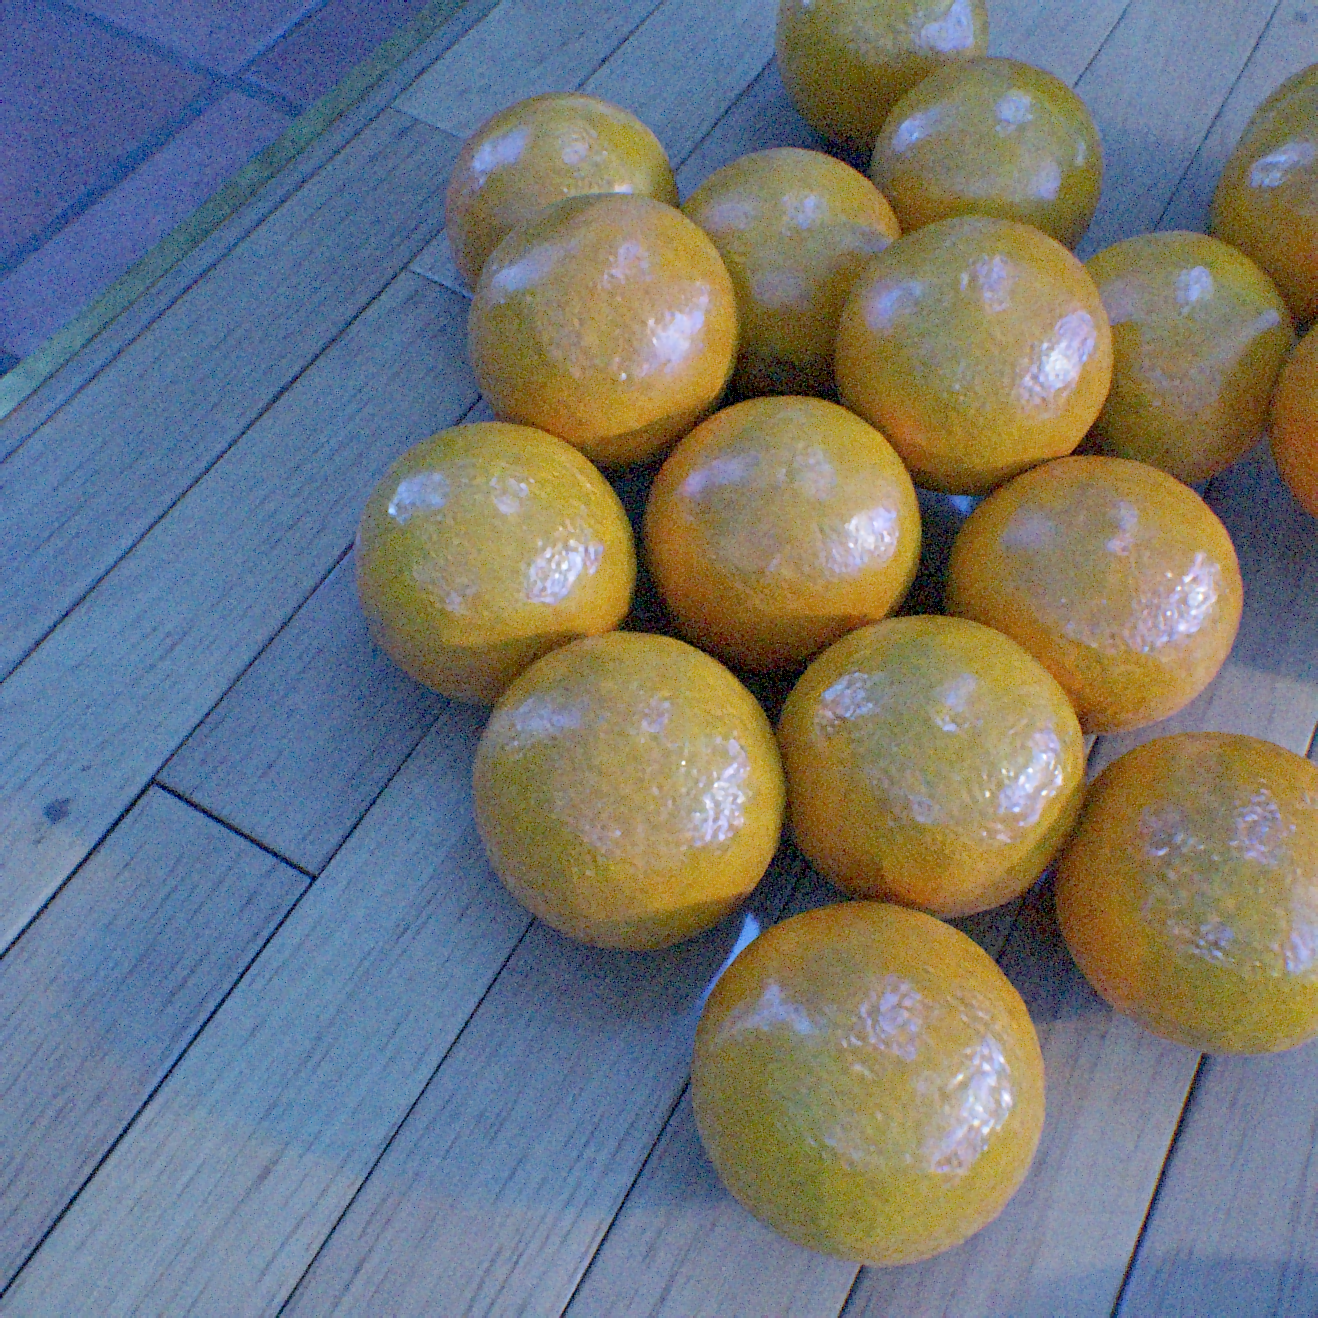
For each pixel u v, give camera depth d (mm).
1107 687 335
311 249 466
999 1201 267
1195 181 513
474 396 437
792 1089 259
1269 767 299
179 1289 299
